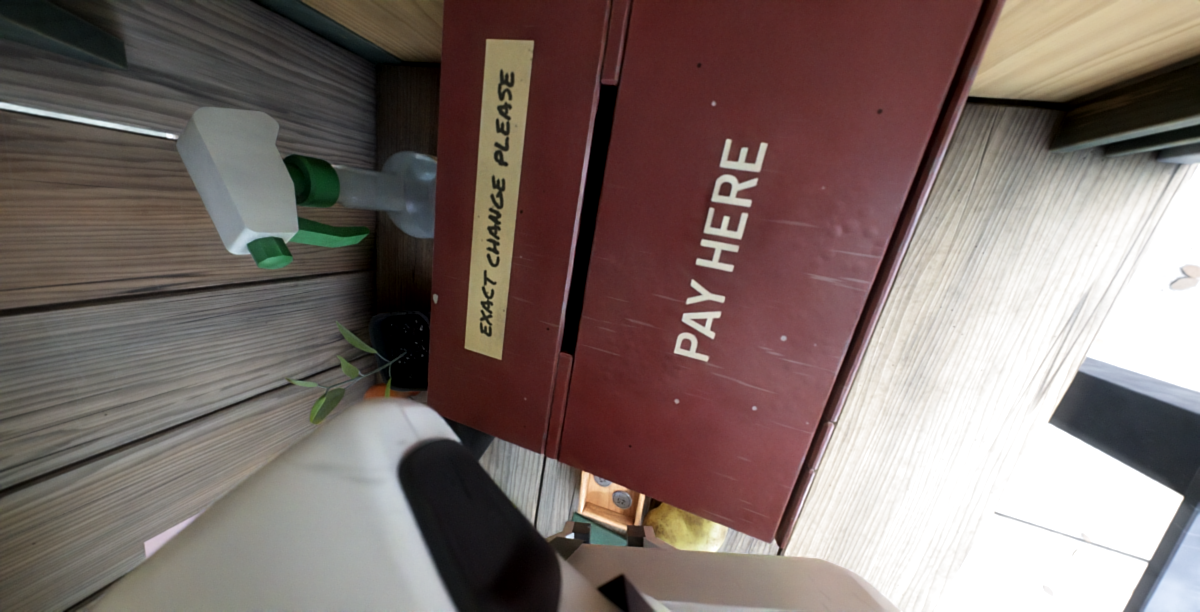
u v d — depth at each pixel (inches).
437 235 5.34
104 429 9.90
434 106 14.29
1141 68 6.99
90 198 8.78
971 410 10.66
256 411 13.58
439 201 5.20
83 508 9.87
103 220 9.05
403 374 14.22
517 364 5.36
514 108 4.53
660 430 4.83
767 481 4.50
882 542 12.27
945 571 11.82
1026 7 5.99
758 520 4.65
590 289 4.73
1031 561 39.83
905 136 3.37
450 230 5.24
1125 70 7.13
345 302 16.13
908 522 11.87
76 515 9.77
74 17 6.96
